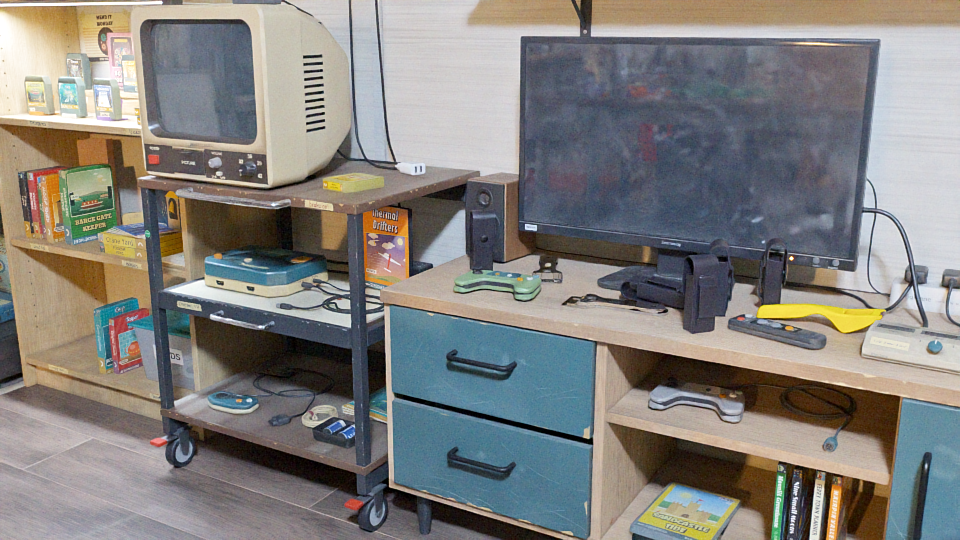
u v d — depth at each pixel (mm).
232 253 2108
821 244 1568
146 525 1894
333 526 1890
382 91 2106
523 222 1849
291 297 1971
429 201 2167
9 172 2480
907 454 1290
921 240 1649
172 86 1879
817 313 1487
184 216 2134
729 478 1820
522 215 1846
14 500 1993
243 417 2037
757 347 1405
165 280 2651
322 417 2037
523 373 1592
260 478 2089
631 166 1709
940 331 1367
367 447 1809
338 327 1762
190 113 1871
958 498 1269
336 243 2339
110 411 2448
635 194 1718
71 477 2094
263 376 2268
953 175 1601
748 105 1579
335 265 2229
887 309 1549
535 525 1663
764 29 1705
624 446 1653
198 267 2185
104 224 2508
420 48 2088
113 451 2220
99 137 2660
